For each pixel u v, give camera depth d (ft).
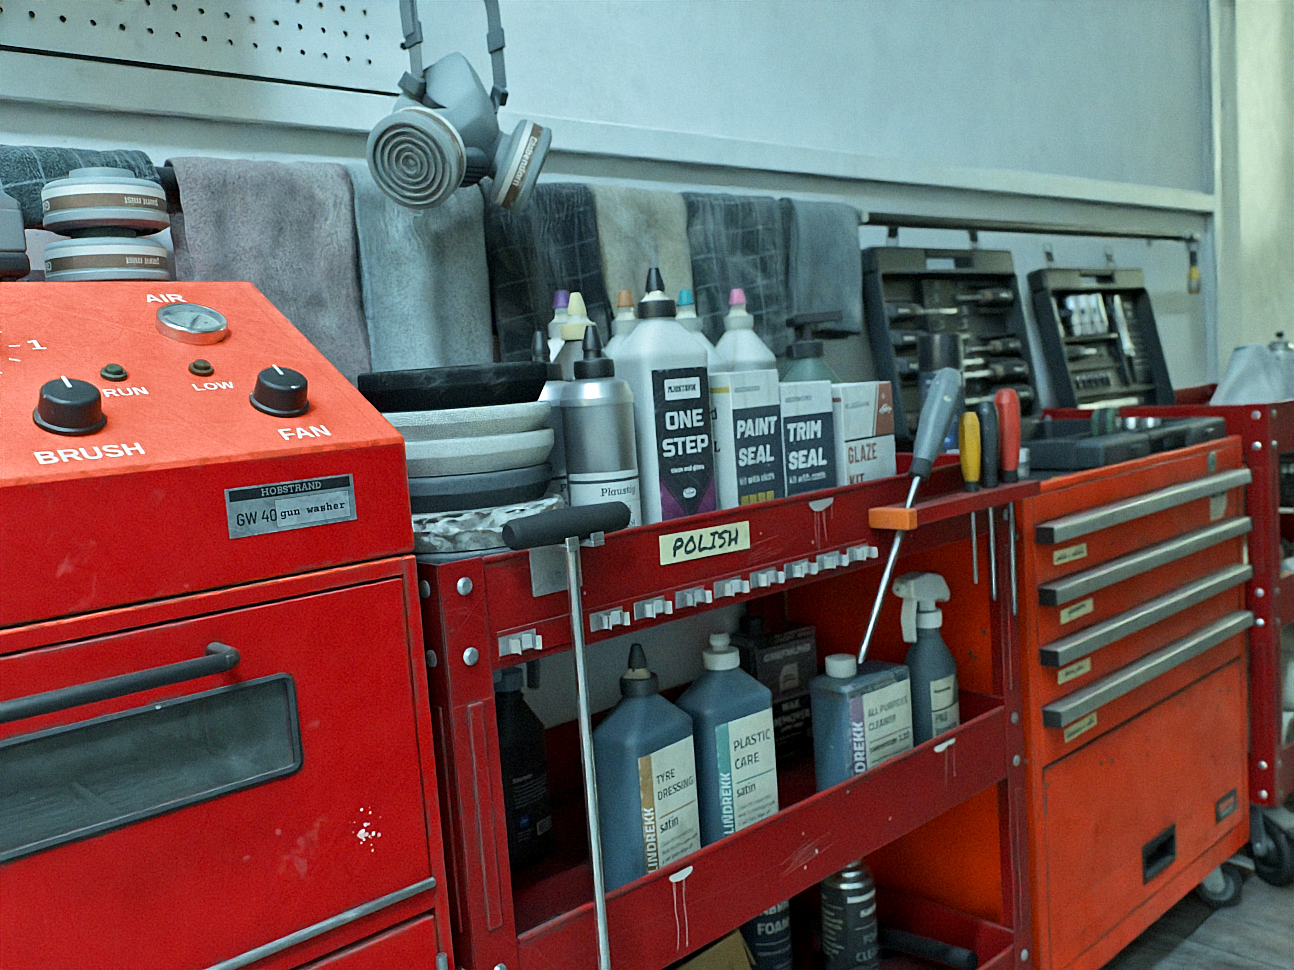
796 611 5.468
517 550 2.736
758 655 4.683
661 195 4.650
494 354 4.445
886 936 4.837
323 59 3.857
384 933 2.552
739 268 4.965
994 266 6.603
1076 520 4.696
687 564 3.232
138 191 2.841
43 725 2.054
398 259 3.829
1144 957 5.799
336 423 2.505
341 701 2.449
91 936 2.119
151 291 2.789
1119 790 5.172
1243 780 6.173
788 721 4.790
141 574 2.167
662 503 3.267
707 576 3.287
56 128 3.373
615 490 3.118
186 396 2.420
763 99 5.448
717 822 3.516
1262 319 10.938
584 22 4.702
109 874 2.138
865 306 5.930
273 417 2.449
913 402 6.101
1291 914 6.114
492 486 2.852
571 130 4.567
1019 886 4.503
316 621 2.405
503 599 2.806
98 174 2.841
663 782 3.318
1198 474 5.665
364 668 2.484
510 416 2.857
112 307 2.661
